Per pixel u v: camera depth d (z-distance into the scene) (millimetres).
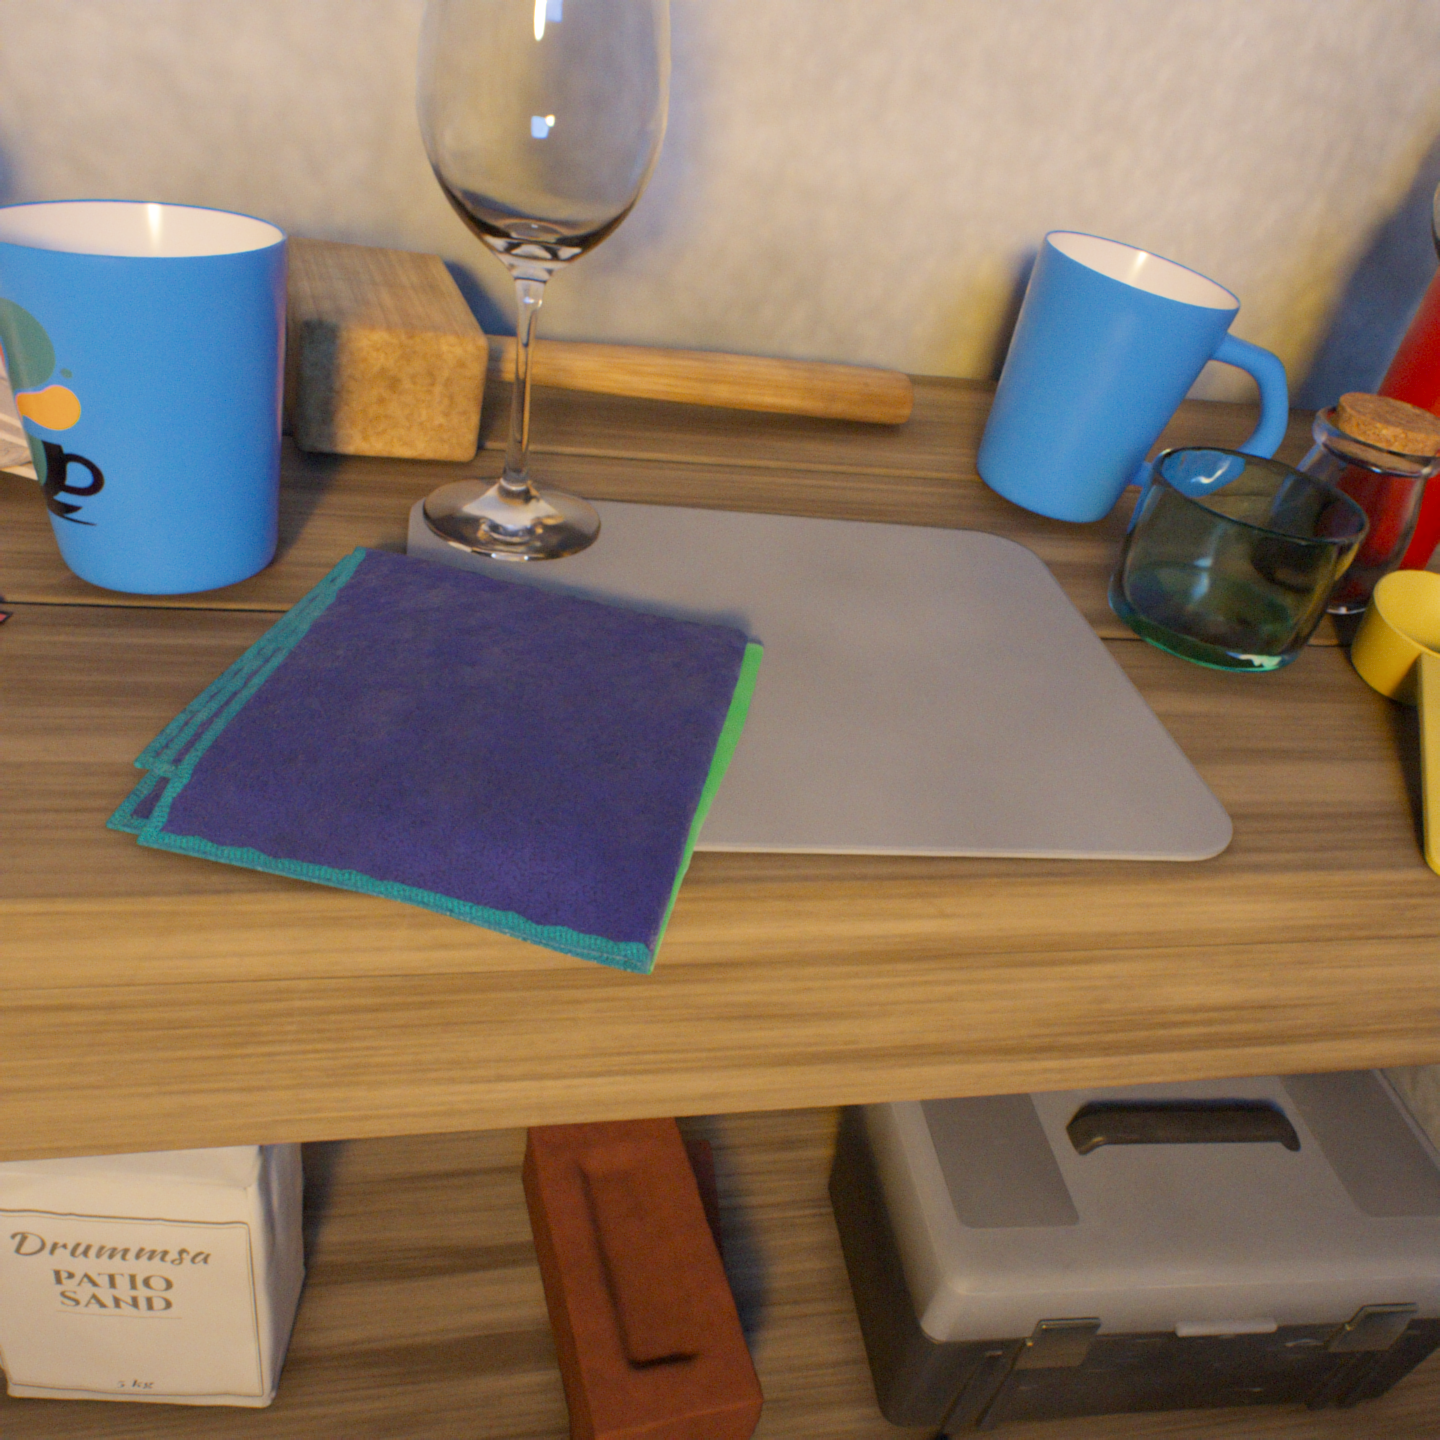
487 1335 862
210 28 584
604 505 531
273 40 592
